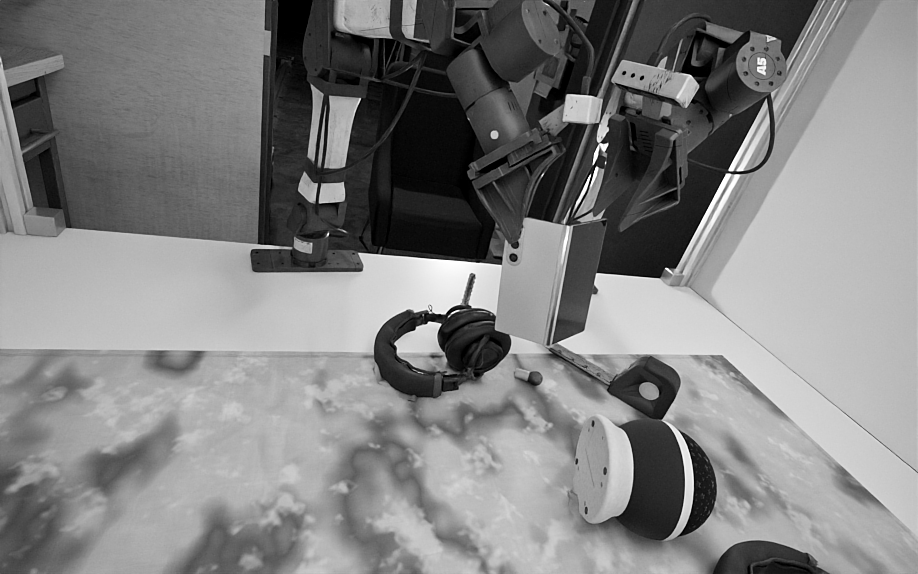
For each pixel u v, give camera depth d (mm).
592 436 541
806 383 949
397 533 471
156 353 597
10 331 572
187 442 501
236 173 1345
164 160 1276
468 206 2044
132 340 607
